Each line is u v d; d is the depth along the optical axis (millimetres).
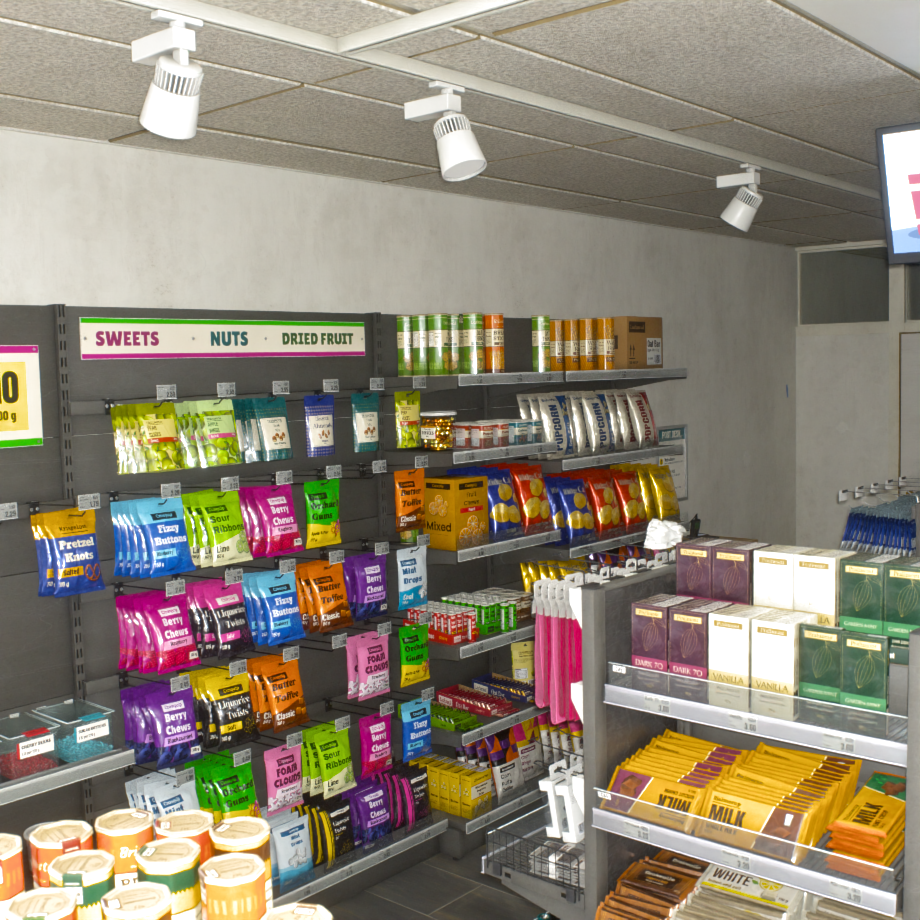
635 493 5166
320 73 2789
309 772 3905
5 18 2301
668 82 2956
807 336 7374
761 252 7007
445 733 4342
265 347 3997
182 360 3741
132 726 3420
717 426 6647
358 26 2412
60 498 3422
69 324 3423
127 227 3616
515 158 4026
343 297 4345
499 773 4508
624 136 3670
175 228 3755
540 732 4951
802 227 6265
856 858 1935
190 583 3615
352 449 4346
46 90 2874
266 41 2502
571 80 2928
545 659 2421
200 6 2211
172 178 3738
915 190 2999
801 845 1961
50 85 2826
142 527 3296
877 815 1962
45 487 3383
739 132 3630
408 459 4358
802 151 3978
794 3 2294
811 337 7357
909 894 1856
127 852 1455
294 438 4123
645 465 5431
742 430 6890
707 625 2137
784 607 2167
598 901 2312
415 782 4268
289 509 3695
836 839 1964
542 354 4593
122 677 3558
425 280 4692
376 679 4042
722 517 6734
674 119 3425
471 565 4909
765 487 7158
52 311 3379
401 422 4113
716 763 2268
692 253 6357
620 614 2335
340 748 3913
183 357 3736
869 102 3230
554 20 2400
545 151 3922
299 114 3246
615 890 2364
